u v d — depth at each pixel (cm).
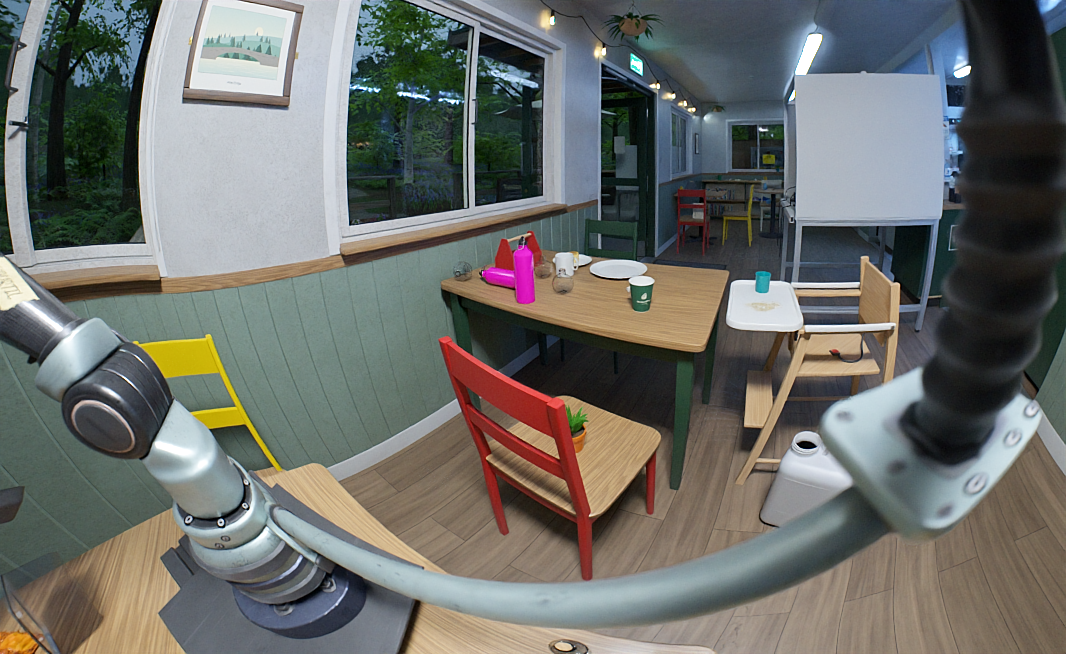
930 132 179.8
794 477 66.5
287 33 73.2
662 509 84.6
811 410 132.0
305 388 67.8
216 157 52.4
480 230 161.9
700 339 92.9
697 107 701.3
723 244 486.0
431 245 133.5
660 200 449.6
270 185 71.7
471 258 155.3
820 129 210.0
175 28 27.2
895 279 274.1
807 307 212.6
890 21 239.6
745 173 705.7
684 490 94.0
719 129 727.7
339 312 90.1
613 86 502.0
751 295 124.5
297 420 58.2
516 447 57.9
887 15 229.3
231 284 52.1
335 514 16.0
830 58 369.2
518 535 66.9
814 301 266.5
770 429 94.0
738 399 151.7
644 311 113.5
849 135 202.6
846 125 203.3
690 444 121.6
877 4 214.1
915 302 219.6
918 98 183.0
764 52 368.0
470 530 63.8
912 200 184.7
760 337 217.0
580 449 76.0
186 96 38.1
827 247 434.5
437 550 47.4
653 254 431.6
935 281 206.1
